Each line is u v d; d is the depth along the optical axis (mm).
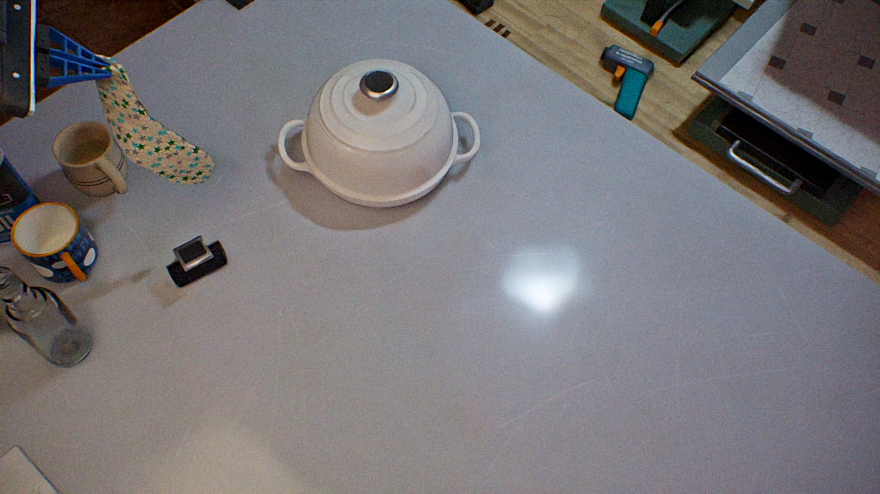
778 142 1304
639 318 1100
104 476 952
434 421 1008
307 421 1000
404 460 980
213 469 963
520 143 1252
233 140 1226
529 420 1015
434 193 1193
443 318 1085
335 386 1026
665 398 1041
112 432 980
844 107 1258
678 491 978
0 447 964
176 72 1292
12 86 736
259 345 1050
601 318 1097
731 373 1064
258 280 1101
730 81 1276
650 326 1095
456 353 1059
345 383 1029
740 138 1305
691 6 1528
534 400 1030
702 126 1351
